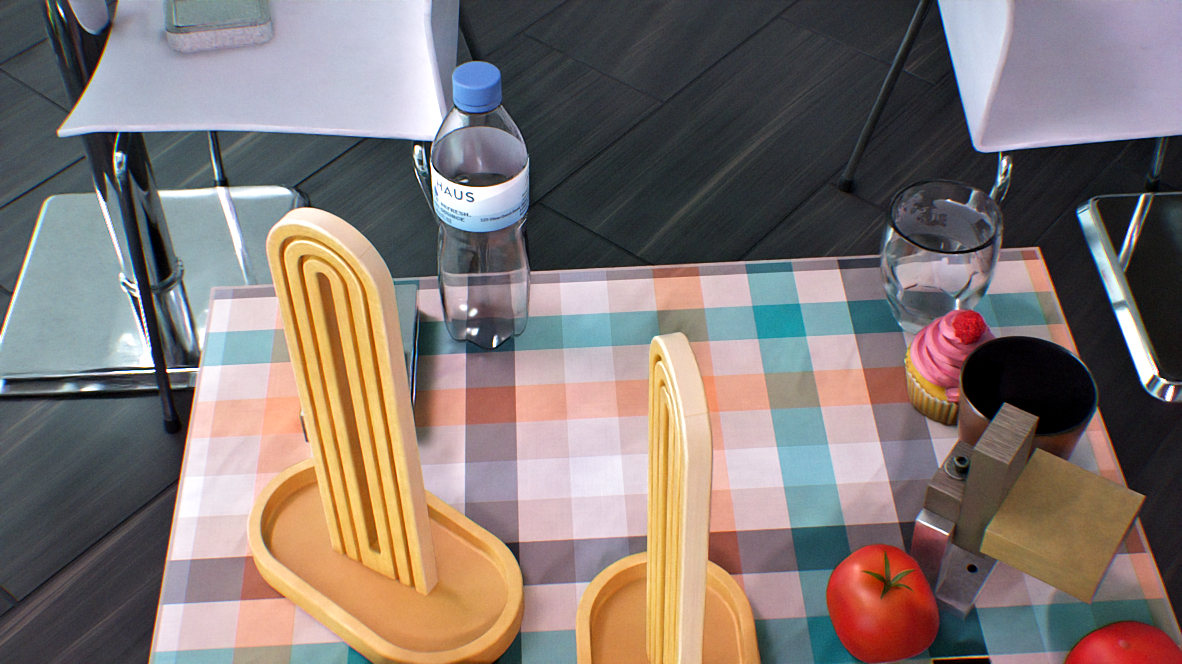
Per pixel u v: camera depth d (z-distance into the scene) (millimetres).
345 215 2324
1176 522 1901
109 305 2160
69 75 1920
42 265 2219
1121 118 1728
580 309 1090
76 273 2206
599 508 969
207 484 988
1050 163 2376
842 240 2265
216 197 2315
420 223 2308
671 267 1118
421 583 911
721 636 894
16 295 2178
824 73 2545
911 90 2509
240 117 1746
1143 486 1941
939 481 869
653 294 1099
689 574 727
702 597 742
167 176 2395
